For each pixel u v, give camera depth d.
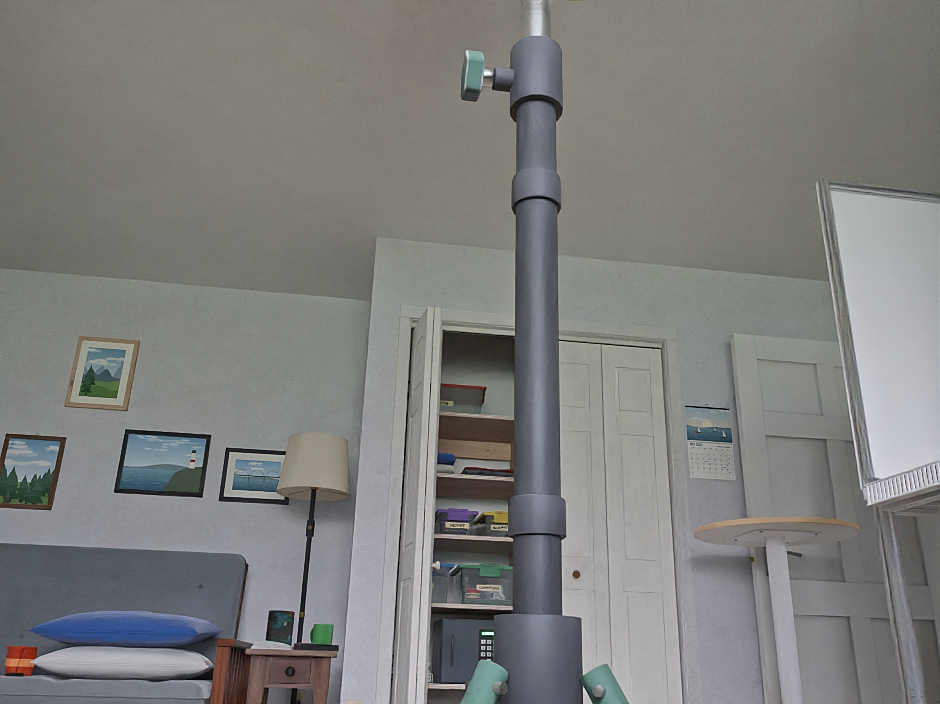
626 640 3.428
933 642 3.448
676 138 3.104
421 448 3.311
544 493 0.510
